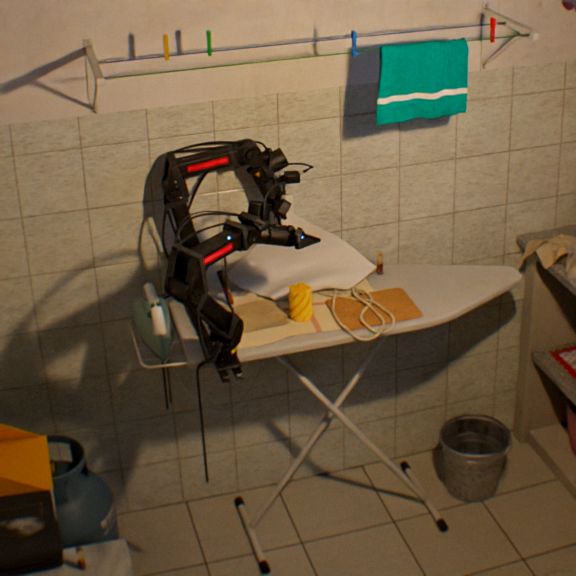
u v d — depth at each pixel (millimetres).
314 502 3476
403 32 2985
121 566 2842
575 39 3371
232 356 2730
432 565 3163
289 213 3128
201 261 2510
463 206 3439
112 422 3284
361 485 3561
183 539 3292
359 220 3328
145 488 3409
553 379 3475
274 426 3489
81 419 3244
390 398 3607
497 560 3173
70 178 2976
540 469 3614
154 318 2851
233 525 3362
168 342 2878
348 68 3146
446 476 3494
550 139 3464
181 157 2995
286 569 3158
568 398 3619
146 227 3102
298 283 3028
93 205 3025
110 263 3102
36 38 2817
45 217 2989
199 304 2562
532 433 3731
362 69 3162
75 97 2906
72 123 2926
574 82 3422
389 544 3264
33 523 2602
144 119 2991
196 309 2555
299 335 2934
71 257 3055
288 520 3387
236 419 3431
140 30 2905
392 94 2860
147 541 3280
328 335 2932
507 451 3399
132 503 3413
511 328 3678
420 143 3308
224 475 3493
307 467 3594
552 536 3269
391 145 3277
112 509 3058
